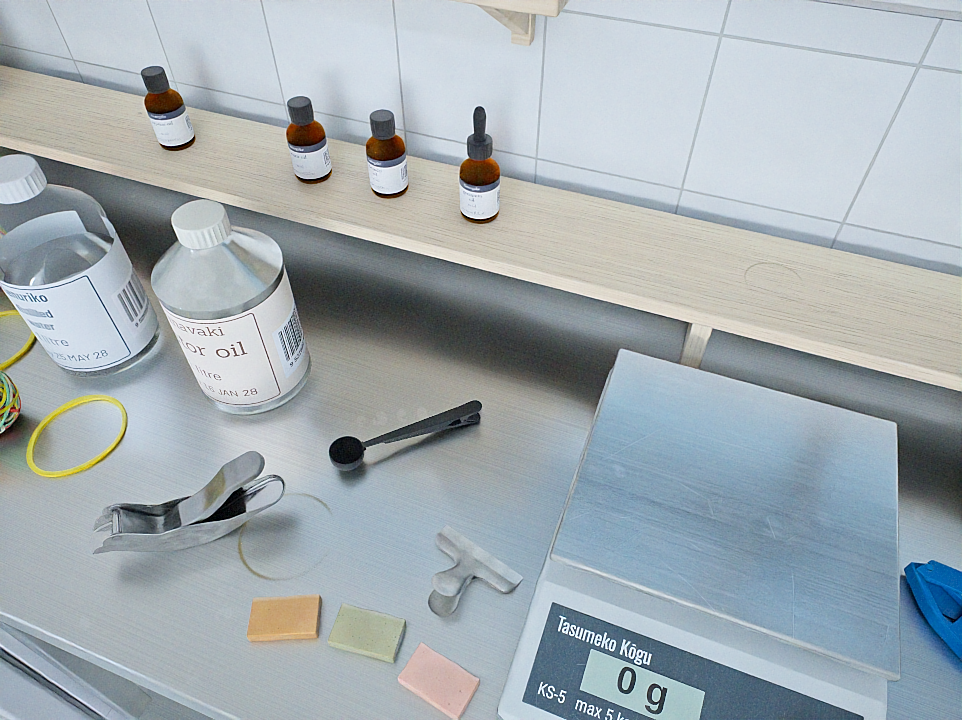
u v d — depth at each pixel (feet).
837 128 1.948
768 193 2.158
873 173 2.000
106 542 1.688
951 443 2.058
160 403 2.152
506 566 1.797
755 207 2.207
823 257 2.109
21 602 1.739
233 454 2.028
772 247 2.139
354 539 1.852
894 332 1.902
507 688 1.516
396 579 1.779
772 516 1.614
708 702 1.460
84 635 1.686
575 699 1.488
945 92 1.791
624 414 1.807
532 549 1.833
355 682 1.615
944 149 1.887
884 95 1.847
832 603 1.479
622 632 1.534
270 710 1.576
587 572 1.538
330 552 1.827
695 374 1.897
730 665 1.487
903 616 1.719
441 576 1.691
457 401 2.158
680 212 2.317
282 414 2.124
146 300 2.232
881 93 1.846
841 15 1.753
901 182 1.990
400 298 2.462
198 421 2.107
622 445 1.743
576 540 1.573
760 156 2.084
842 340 1.883
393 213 2.250
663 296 1.995
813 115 1.947
